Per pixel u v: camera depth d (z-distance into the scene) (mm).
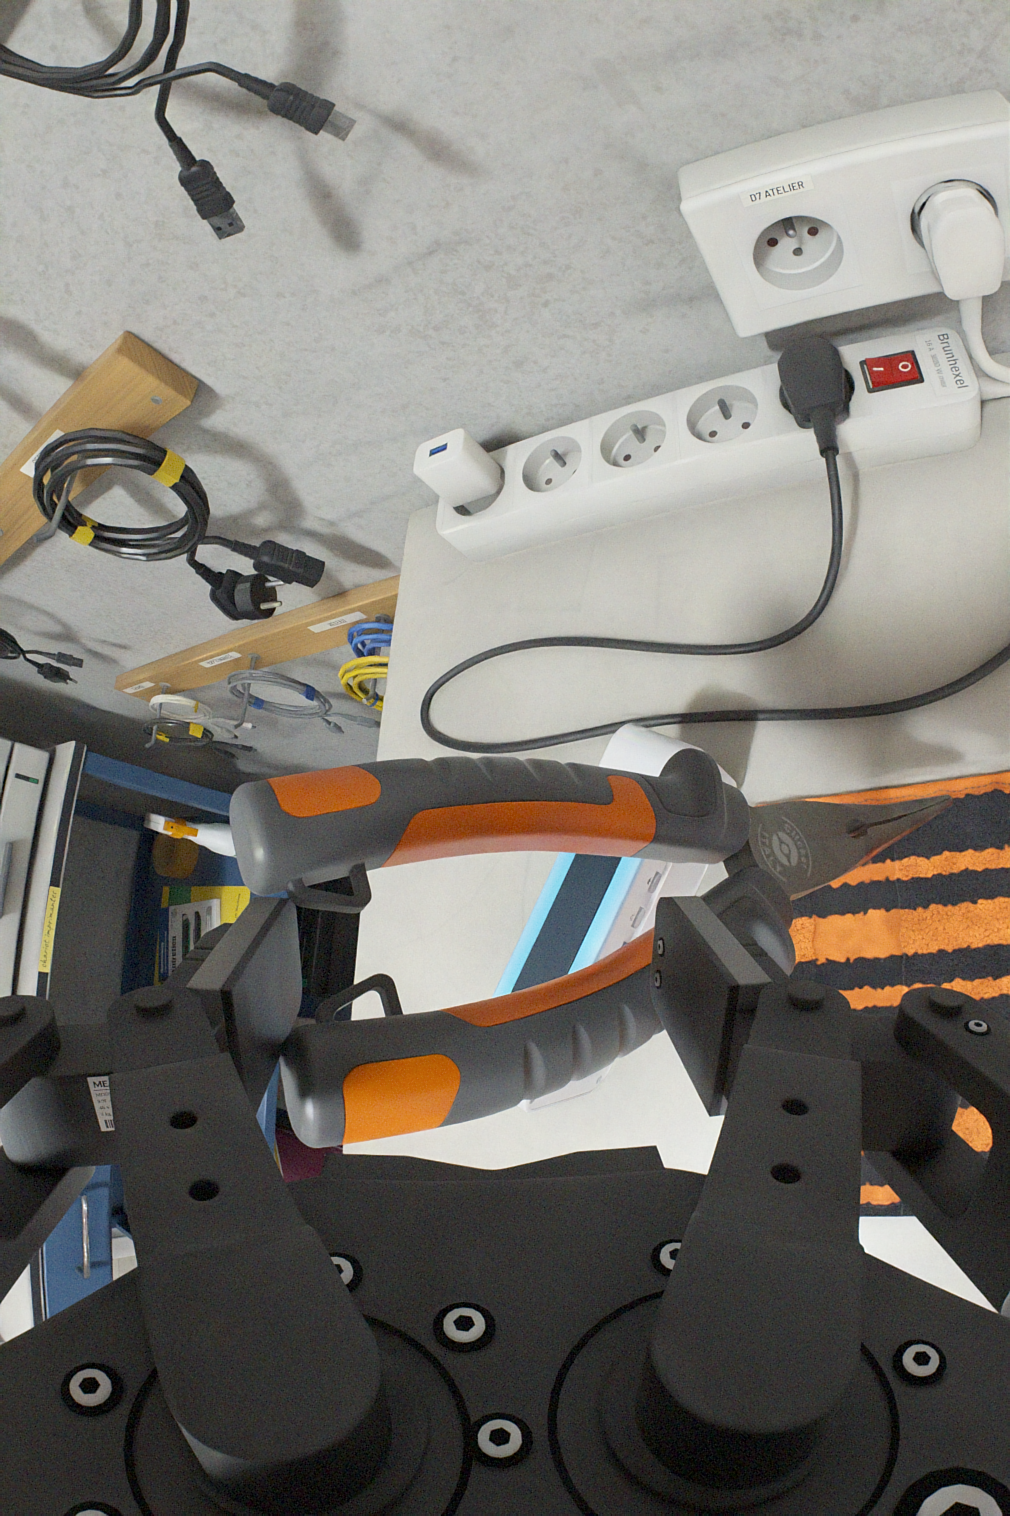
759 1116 53
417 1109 100
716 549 363
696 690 348
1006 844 247
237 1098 54
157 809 1469
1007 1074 61
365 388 391
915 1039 74
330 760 1238
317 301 326
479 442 437
